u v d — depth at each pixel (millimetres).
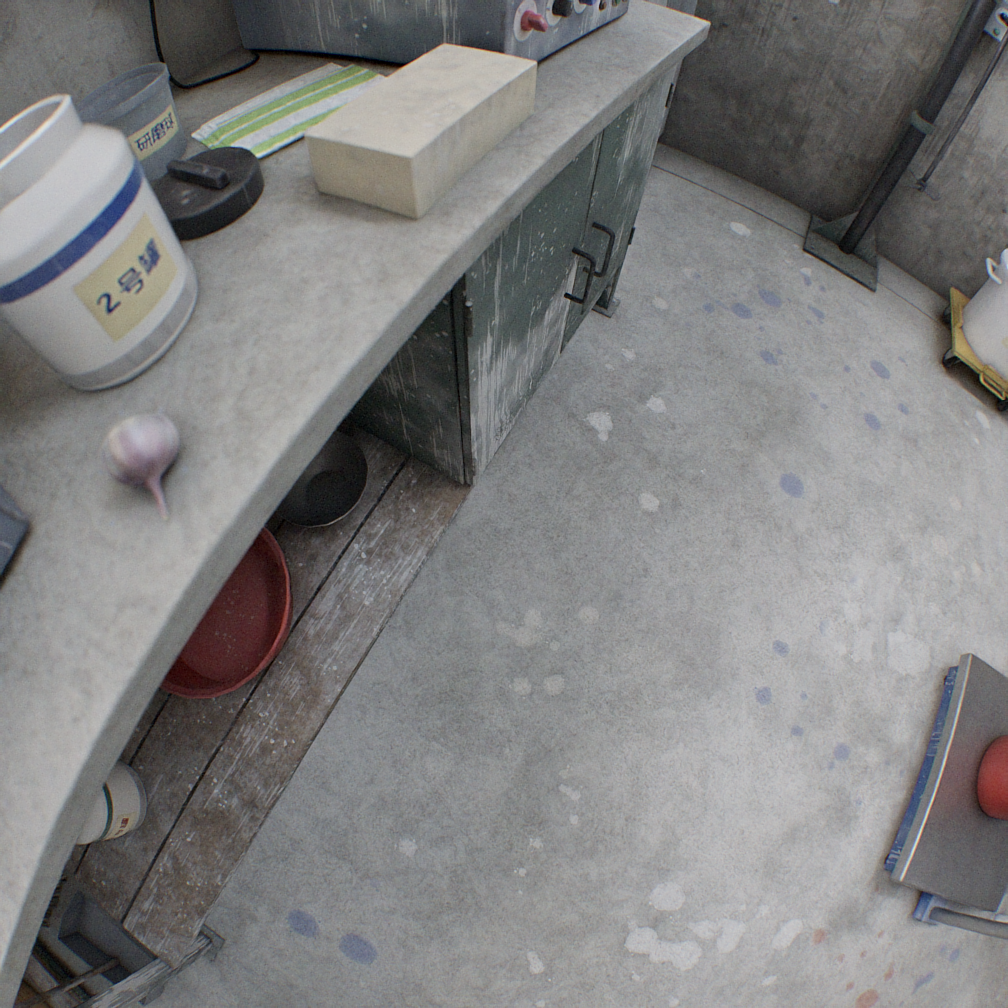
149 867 741
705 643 1134
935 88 922
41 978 639
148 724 840
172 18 468
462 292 548
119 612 289
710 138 1701
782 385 1400
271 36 530
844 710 1076
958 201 1273
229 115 492
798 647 1132
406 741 1043
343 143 365
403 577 966
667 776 1027
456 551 1195
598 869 954
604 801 1008
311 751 1025
